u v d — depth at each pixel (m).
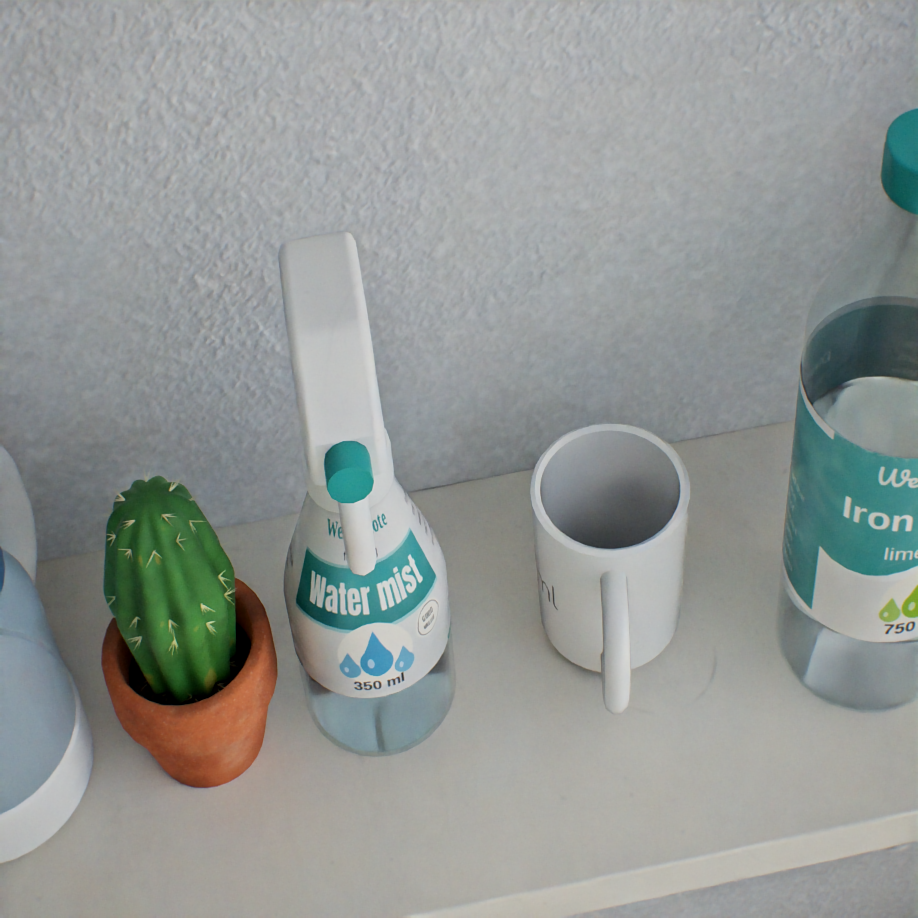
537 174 0.702
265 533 0.803
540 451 0.810
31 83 0.635
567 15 0.654
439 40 0.652
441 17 0.646
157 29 0.629
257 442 0.776
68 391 0.737
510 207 0.712
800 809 0.693
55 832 0.706
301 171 0.682
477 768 0.717
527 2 0.648
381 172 0.689
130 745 0.735
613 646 0.673
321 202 0.694
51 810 0.697
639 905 1.104
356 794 0.713
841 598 0.672
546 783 0.710
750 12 0.667
